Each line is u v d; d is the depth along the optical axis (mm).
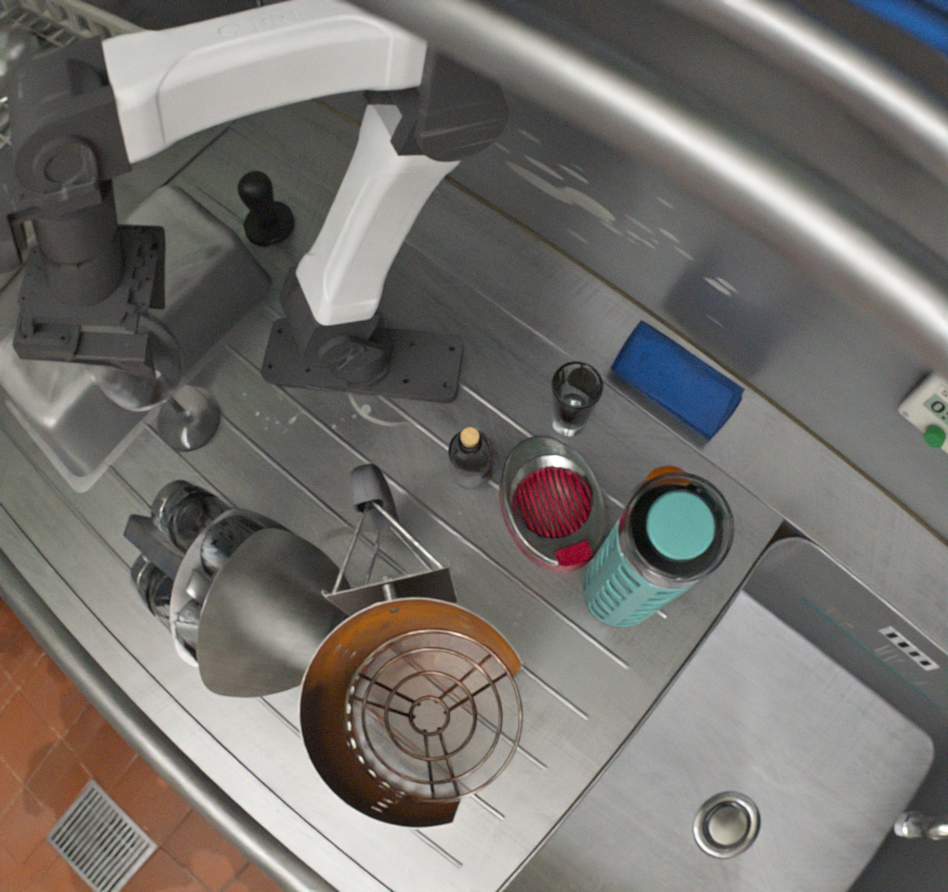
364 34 414
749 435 800
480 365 831
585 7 587
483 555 769
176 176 920
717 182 155
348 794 532
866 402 694
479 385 824
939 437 606
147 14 1030
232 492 792
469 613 546
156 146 409
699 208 654
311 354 704
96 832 1539
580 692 728
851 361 666
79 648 732
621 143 164
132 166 929
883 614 764
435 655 740
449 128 495
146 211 785
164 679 732
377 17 183
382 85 455
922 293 142
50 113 354
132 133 390
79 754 1509
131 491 792
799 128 544
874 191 538
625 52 603
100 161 395
